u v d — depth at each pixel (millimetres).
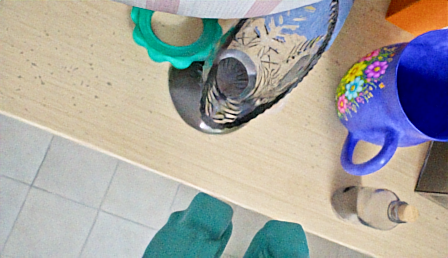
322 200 440
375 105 363
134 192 1243
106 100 388
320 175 442
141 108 396
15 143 1166
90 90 385
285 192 429
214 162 411
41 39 377
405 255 462
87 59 386
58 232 1177
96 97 386
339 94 416
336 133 451
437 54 389
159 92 402
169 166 399
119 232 1222
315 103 447
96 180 1217
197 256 132
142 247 1237
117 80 392
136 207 1242
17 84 368
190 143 406
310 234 1388
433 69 409
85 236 1196
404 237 464
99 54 389
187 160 404
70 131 377
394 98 337
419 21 460
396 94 333
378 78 360
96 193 1214
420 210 472
